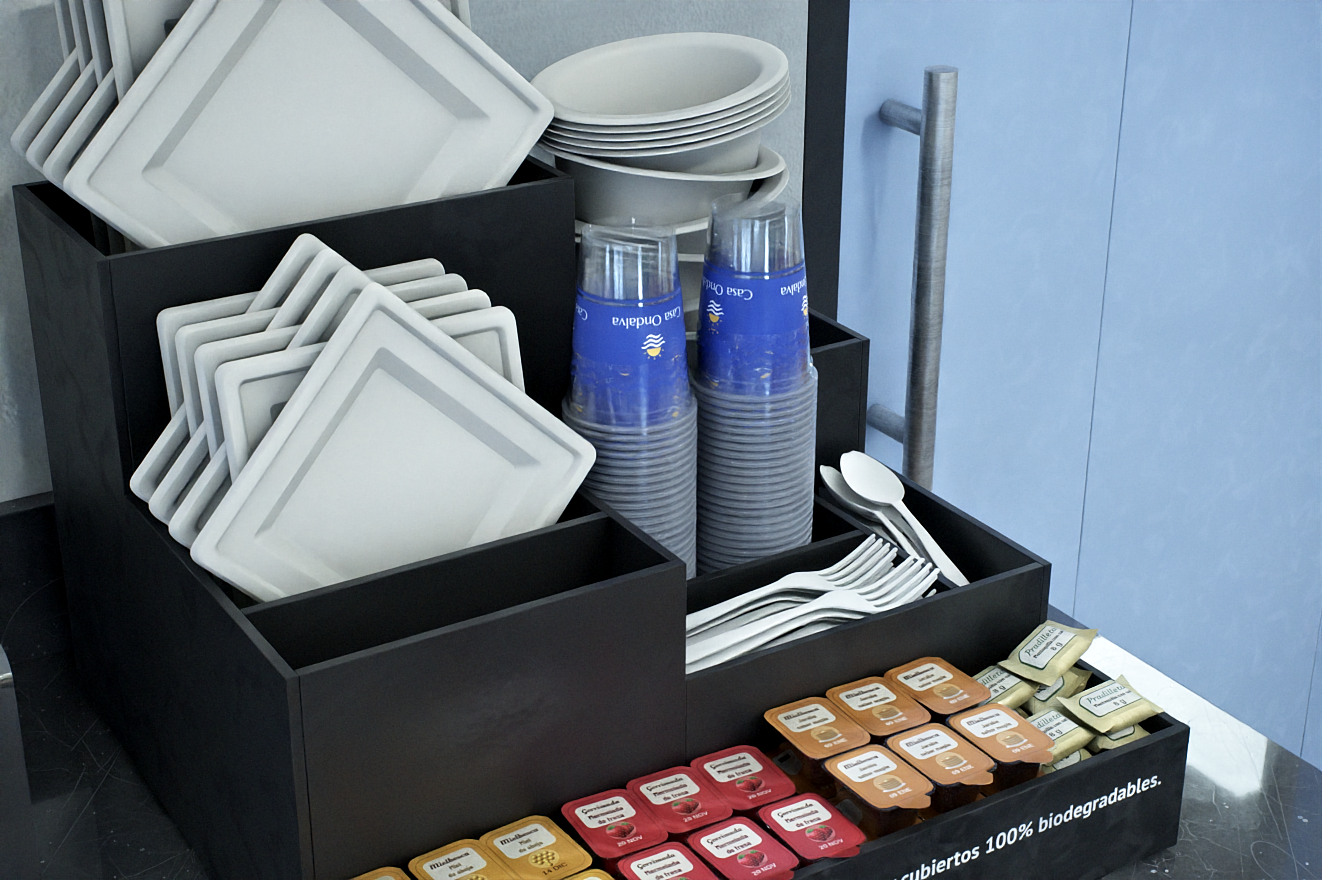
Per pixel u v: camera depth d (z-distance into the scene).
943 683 1.070
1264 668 2.071
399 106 1.097
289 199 1.077
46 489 1.249
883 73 1.547
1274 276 1.867
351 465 0.992
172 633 1.026
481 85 1.108
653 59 1.243
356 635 0.973
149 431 1.042
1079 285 1.739
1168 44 1.694
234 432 0.959
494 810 0.973
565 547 1.021
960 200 1.633
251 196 1.066
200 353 0.975
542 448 1.035
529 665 0.954
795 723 1.035
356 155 1.091
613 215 1.168
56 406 1.129
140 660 1.092
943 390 1.697
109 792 1.134
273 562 0.970
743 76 1.217
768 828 1.006
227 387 0.954
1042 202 1.682
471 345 1.021
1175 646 1.982
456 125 1.117
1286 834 1.101
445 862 0.952
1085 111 1.671
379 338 0.980
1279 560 2.021
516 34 1.304
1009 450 1.764
